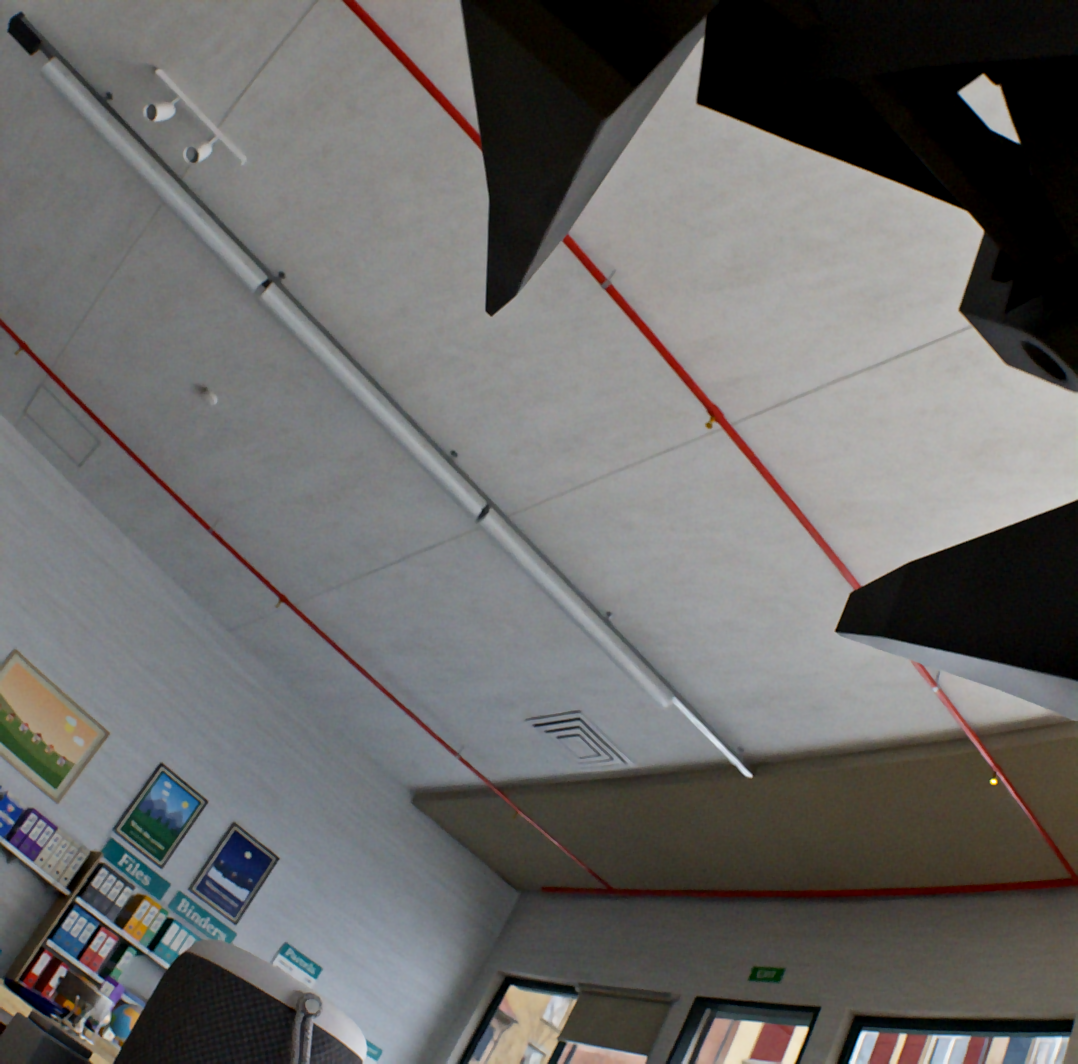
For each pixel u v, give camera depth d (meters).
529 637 6.428
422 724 7.827
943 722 5.195
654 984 7.592
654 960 7.796
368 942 8.645
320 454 6.040
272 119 4.342
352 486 6.126
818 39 0.103
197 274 5.359
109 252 5.574
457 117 3.785
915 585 0.189
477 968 9.224
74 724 7.587
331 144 4.305
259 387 5.840
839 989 6.350
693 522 4.997
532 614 6.225
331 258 4.819
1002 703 4.880
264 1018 0.380
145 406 6.589
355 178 4.389
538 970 8.667
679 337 4.231
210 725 8.288
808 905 7.118
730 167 3.561
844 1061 5.995
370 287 4.844
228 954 0.401
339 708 8.641
